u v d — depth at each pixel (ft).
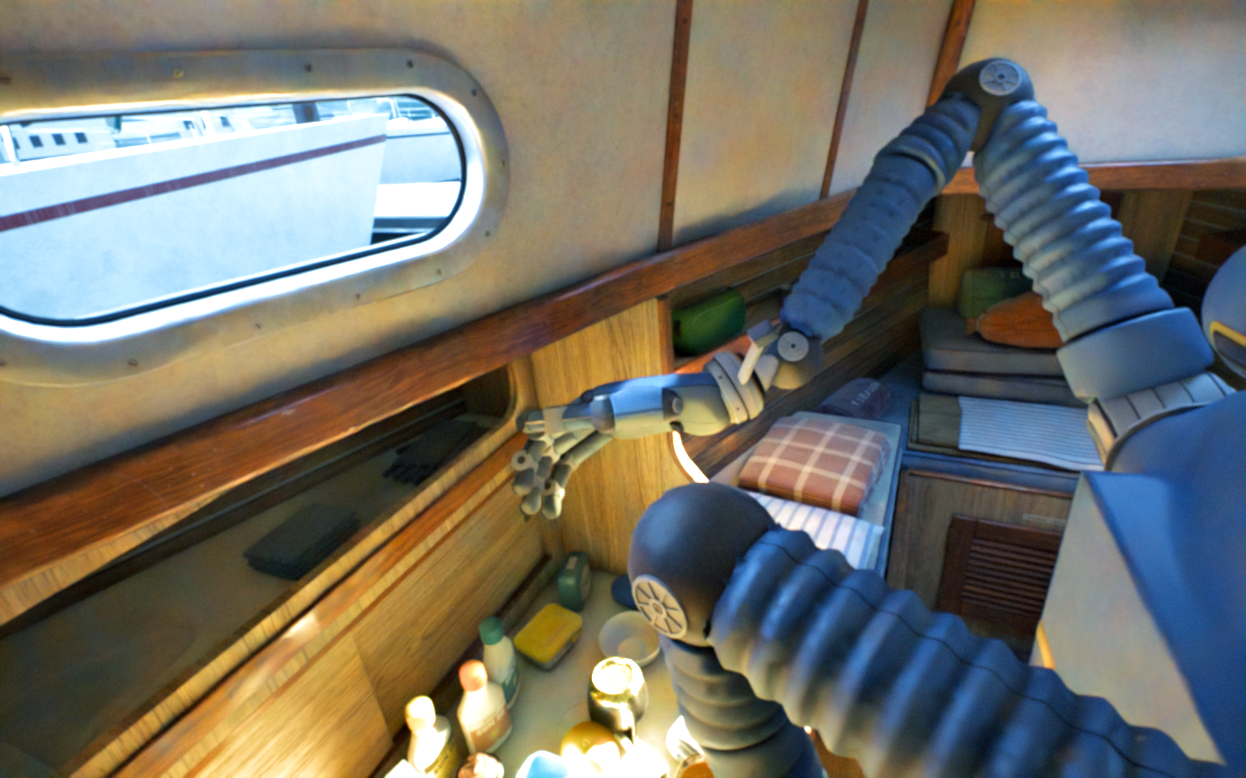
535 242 2.324
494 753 2.943
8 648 2.403
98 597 2.629
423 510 2.841
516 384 3.410
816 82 3.323
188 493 1.604
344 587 2.446
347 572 2.484
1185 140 3.926
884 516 4.763
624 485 3.604
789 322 2.384
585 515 3.859
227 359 1.638
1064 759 0.907
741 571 1.209
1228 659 1.316
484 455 3.207
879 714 1.025
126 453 1.517
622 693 2.758
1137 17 3.784
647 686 3.199
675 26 2.478
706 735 1.429
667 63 2.527
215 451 1.630
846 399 6.464
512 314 2.292
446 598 3.138
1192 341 2.060
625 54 2.333
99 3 1.219
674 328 4.738
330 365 1.868
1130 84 3.926
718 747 1.426
